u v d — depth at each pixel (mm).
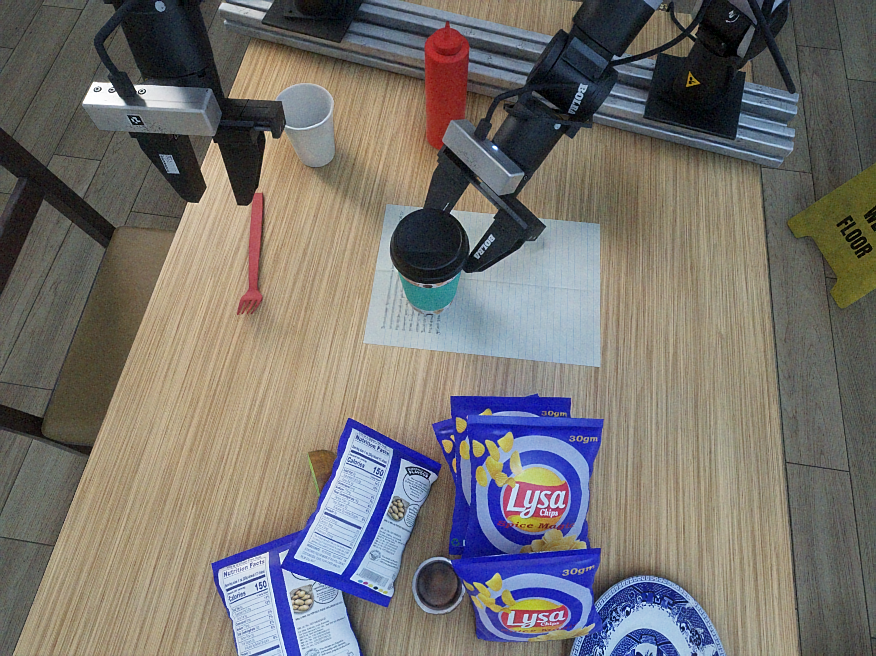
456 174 625
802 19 1999
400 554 597
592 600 516
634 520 632
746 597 603
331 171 813
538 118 552
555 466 512
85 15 1984
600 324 724
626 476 651
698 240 773
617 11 495
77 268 1598
